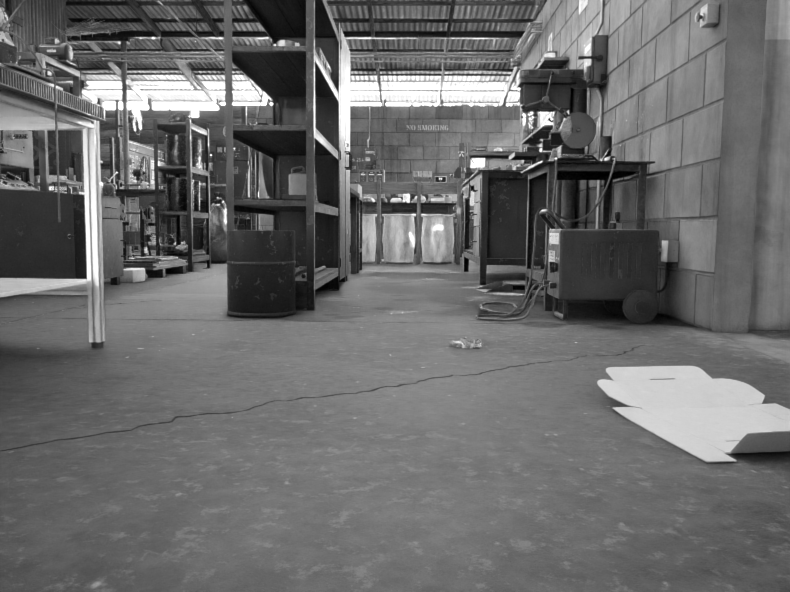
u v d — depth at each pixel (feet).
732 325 9.782
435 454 4.345
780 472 4.074
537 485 3.831
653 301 10.558
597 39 15.264
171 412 5.278
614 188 14.658
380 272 22.805
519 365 7.267
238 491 3.704
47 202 14.282
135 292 15.007
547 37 22.266
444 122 41.662
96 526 3.255
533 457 4.304
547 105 16.412
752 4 9.390
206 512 3.427
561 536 3.193
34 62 17.745
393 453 4.357
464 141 41.728
